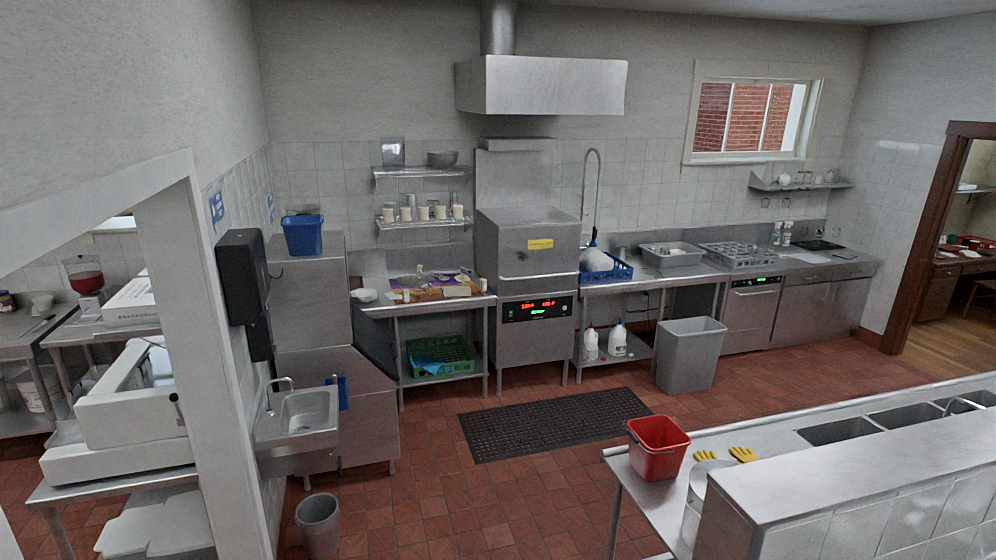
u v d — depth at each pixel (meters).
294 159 3.720
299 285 2.633
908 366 4.698
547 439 3.616
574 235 3.782
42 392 3.133
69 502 2.020
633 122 4.405
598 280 4.098
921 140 4.454
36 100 0.875
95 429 2.000
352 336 2.820
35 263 3.472
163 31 1.564
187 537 2.492
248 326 2.283
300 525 2.591
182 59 1.731
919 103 4.442
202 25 2.040
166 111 1.523
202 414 1.911
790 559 1.186
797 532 1.155
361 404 2.980
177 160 1.526
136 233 3.588
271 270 2.565
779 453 2.160
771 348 4.990
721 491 1.188
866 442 1.348
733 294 4.505
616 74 3.263
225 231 2.104
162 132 1.473
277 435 2.269
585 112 3.290
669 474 1.991
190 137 1.739
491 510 2.998
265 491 2.397
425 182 4.058
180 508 2.665
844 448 1.323
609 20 4.039
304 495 3.090
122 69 1.238
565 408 3.992
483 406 3.999
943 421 1.441
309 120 3.660
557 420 3.829
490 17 3.318
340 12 3.484
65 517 2.905
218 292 1.840
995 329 5.490
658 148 4.564
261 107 3.371
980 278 6.055
